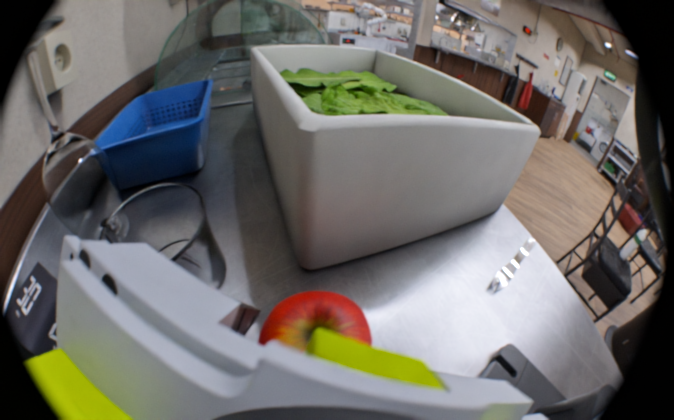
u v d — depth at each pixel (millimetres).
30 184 121
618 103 2876
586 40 2428
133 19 332
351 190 148
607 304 662
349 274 201
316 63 432
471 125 148
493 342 152
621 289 572
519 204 1727
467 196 210
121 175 233
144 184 264
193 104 401
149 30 439
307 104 276
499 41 5005
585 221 1665
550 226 1547
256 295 179
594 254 824
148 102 356
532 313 168
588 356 118
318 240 171
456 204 212
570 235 1479
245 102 497
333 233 171
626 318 768
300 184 139
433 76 327
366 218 173
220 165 303
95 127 263
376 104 268
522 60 2568
